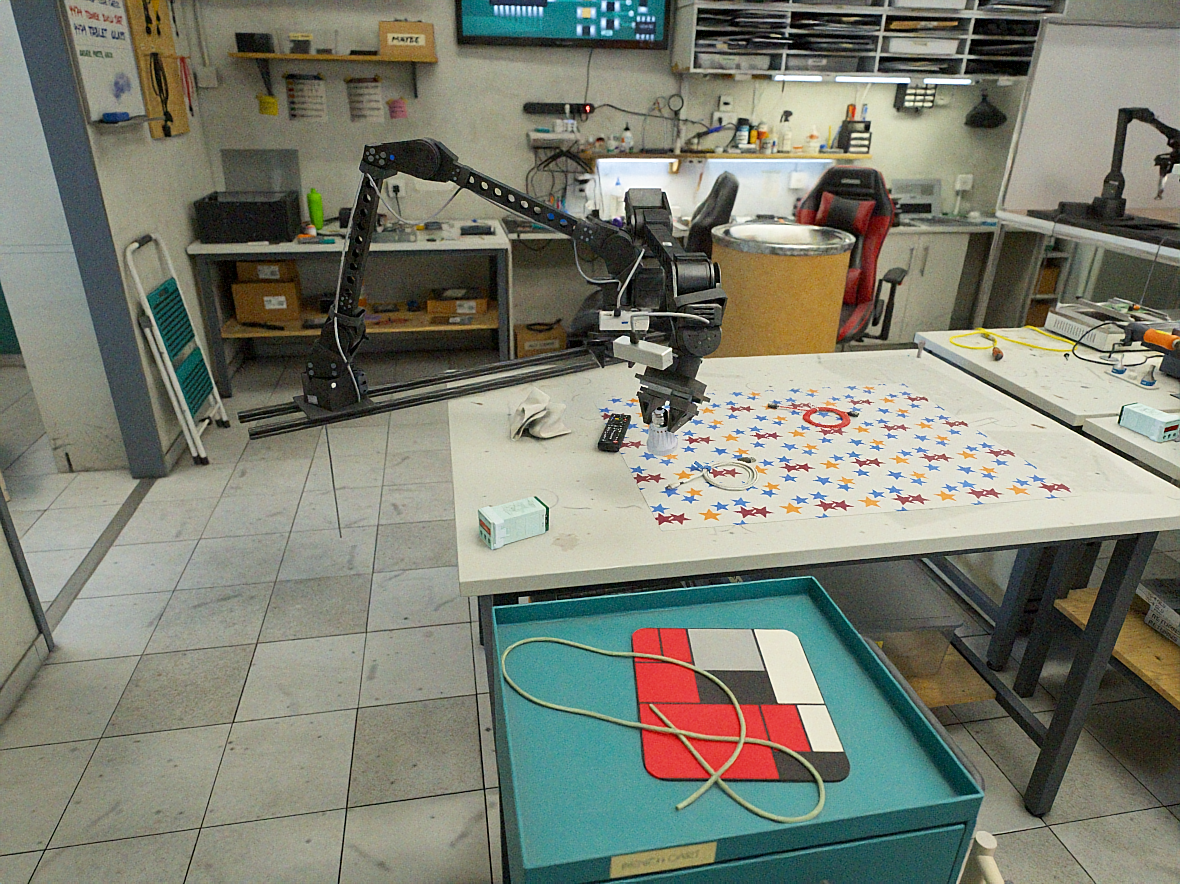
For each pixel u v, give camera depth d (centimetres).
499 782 111.8
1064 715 157.0
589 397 174.2
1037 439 157.2
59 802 167.3
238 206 350.2
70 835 160.1
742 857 73.2
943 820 75.9
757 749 83.7
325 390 156.1
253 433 149.8
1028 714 170.1
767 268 296.7
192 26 368.6
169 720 189.2
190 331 322.7
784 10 382.1
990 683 179.2
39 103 245.4
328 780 173.8
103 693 197.1
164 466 303.1
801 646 99.3
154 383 301.2
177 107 343.7
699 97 424.2
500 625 102.5
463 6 381.8
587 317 363.2
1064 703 156.8
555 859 71.8
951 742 90.0
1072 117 369.7
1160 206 399.6
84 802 167.4
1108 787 175.7
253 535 266.7
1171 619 168.7
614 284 147.3
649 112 419.7
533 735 85.5
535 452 147.7
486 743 184.3
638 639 100.0
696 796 77.8
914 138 456.0
